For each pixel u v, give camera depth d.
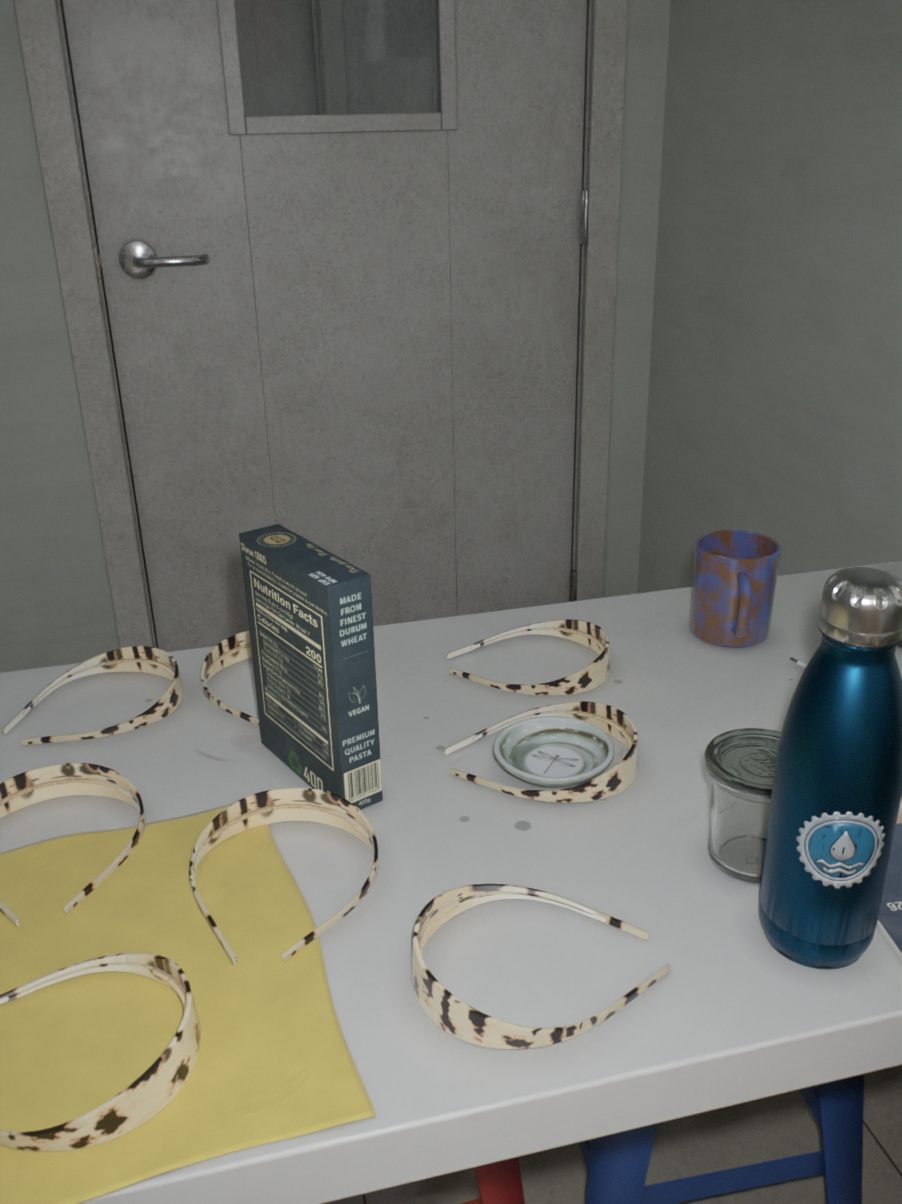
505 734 0.877
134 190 1.895
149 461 2.091
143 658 1.026
